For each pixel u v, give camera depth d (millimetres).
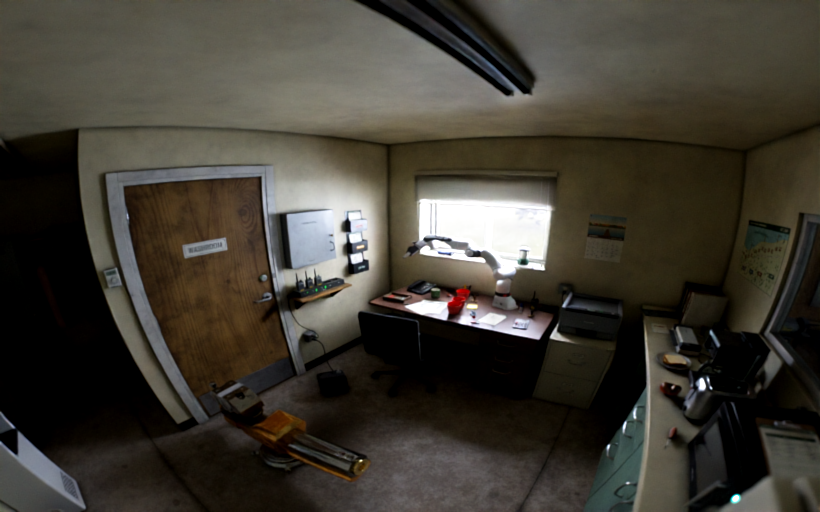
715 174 1588
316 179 2316
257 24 486
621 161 1933
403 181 2950
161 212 1405
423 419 2027
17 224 1360
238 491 1190
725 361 914
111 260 1205
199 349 1739
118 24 301
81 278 1668
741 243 1528
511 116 1615
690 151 1632
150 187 1309
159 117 1071
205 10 368
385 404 2197
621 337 2324
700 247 1807
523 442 1741
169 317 1547
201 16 387
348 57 780
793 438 403
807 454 332
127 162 1151
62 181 1640
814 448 338
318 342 2692
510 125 1874
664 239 1945
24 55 228
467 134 2309
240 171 1754
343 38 637
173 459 1309
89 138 927
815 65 291
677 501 515
